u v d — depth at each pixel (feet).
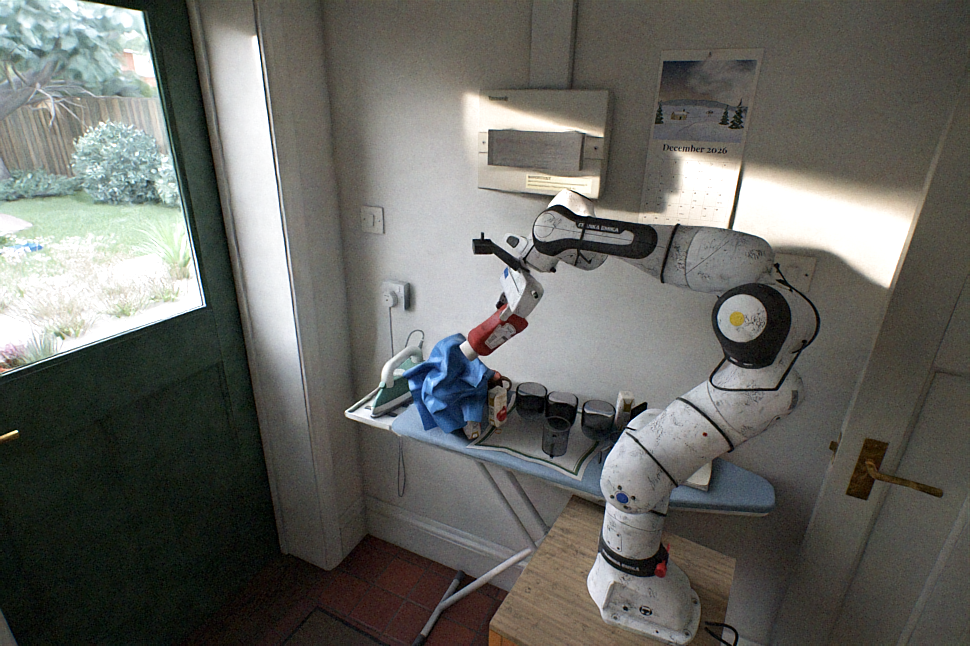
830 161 3.595
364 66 4.860
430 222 5.133
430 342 5.651
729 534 4.905
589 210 3.461
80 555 4.505
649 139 4.019
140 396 4.698
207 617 5.892
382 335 5.914
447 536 6.504
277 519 6.593
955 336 3.213
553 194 4.216
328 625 5.871
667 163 4.022
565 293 4.778
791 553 4.705
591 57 4.012
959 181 2.966
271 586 6.334
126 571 4.926
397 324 5.764
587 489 3.918
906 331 3.323
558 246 3.141
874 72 3.338
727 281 2.620
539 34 3.993
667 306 4.419
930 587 3.782
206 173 4.893
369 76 4.873
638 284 4.461
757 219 3.907
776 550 4.757
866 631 4.149
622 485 2.732
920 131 3.341
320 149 5.164
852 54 3.354
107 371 4.393
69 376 4.131
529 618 3.267
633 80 3.943
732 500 3.805
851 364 3.971
